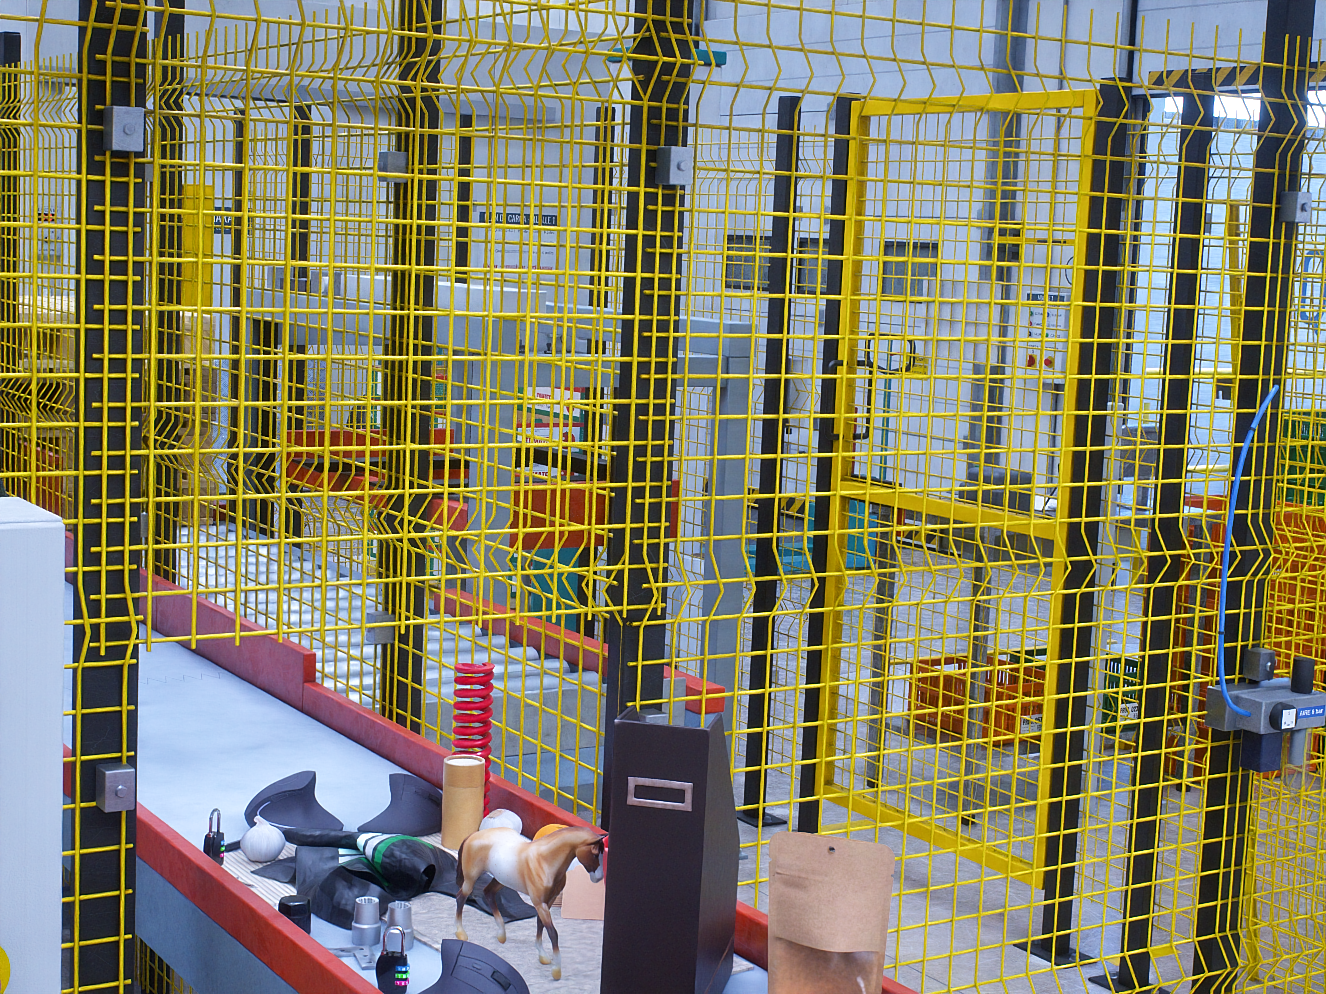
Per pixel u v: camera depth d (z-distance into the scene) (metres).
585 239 13.791
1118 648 8.705
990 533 5.922
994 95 5.038
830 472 5.647
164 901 2.344
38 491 4.859
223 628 3.440
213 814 2.359
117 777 2.137
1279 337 3.049
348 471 5.991
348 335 6.558
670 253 2.460
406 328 2.991
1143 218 10.190
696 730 1.838
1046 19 10.721
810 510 10.985
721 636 5.531
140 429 2.139
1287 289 3.045
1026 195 2.737
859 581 10.369
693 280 7.709
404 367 2.996
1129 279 10.274
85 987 2.179
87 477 2.115
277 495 2.225
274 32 12.452
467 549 5.167
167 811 2.597
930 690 6.345
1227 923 3.138
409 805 2.519
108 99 2.069
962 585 10.386
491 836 2.115
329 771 2.820
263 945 2.089
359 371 13.030
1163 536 4.608
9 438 4.904
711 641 5.546
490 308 2.329
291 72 2.169
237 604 2.211
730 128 2.472
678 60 2.388
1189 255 4.520
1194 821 6.205
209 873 2.219
